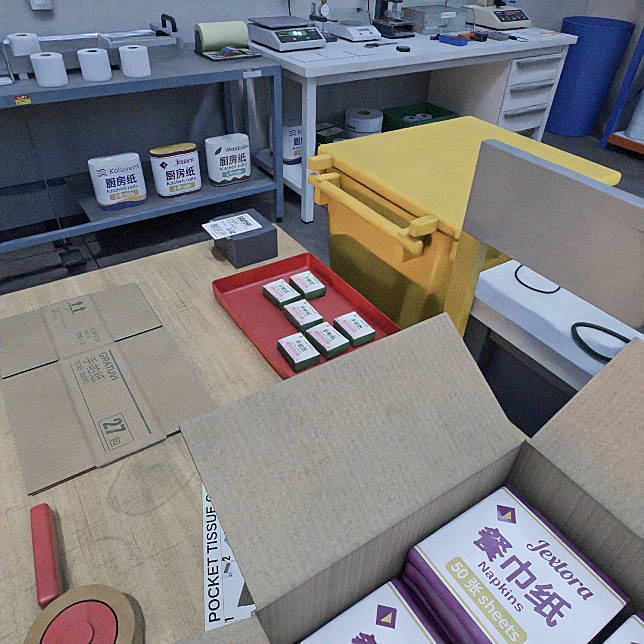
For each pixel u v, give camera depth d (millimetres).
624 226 593
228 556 645
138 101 2720
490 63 3175
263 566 420
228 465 440
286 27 2616
